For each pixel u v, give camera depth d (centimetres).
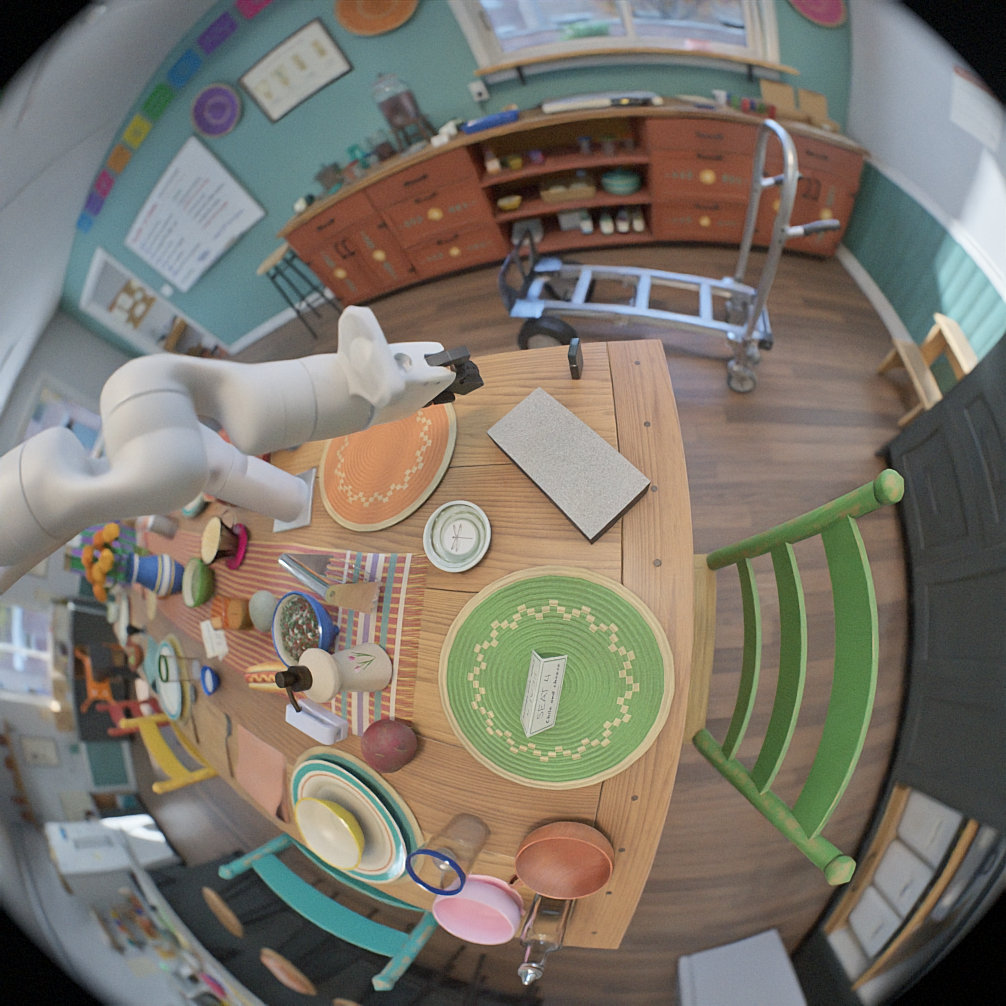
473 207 133.1
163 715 61.8
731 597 90.2
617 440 43.4
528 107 96.0
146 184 77.2
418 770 36.1
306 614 42.8
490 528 44.3
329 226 136.9
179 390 13.9
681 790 72.9
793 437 96.1
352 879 33.3
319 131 98.8
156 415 12.1
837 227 33.0
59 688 114.3
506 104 94.9
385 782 36.1
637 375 44.3
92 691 78.0
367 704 41.3
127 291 224.4
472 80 80.1
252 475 45.3
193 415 15.2
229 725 48.4
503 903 21.8
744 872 46.8
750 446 101.9
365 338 21.5
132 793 154.3
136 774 173.6
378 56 58.8
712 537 98.4
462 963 52.9
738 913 35.7
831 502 24.8
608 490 36.9
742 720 36.1
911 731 33.1
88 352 193.1
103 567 42.4
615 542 38.6
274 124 83.9
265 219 152.8
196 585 59.1
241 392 17.2
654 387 42.9
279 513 52.6
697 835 62.8
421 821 33.0
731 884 46.0
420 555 46.1
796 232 42.4
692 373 118.0
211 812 121.9
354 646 40.9
